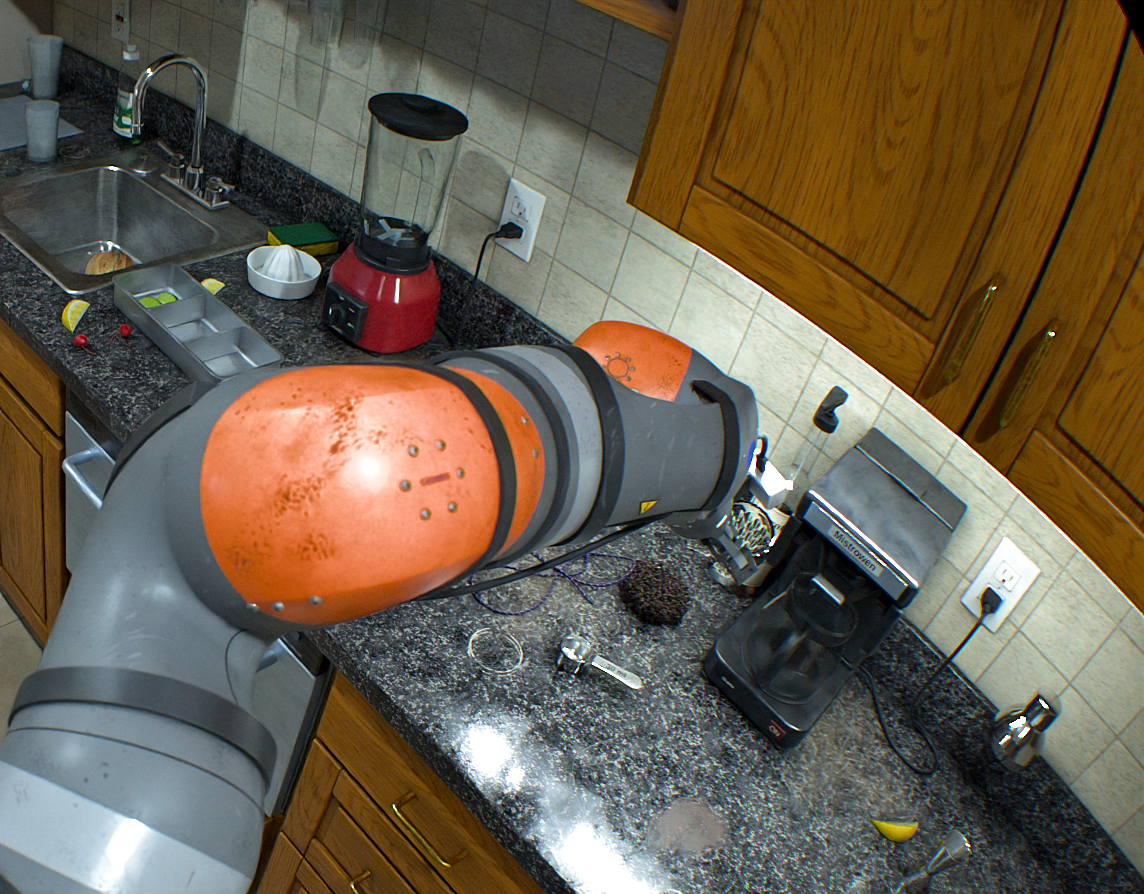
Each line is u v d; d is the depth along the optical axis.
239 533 0.440
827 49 0.601
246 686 0.501
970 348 0.561
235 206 1.816
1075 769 0.745
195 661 0.474
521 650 1.064
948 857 0.736
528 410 0.508
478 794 0.932
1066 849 0.752
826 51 0.603
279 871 1.462
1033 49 0.428
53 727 0.428
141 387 1.390
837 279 0.686
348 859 1.262
